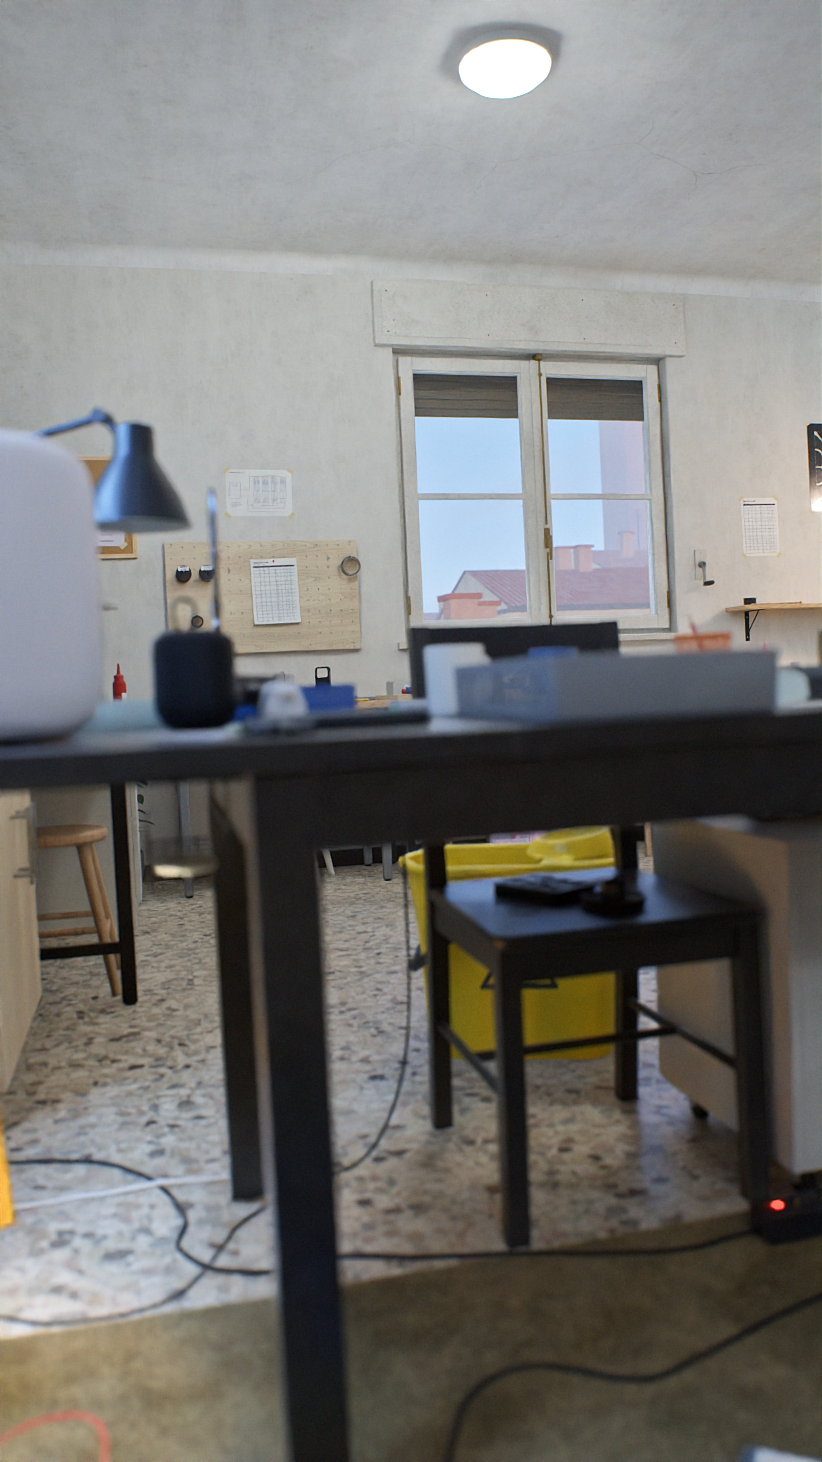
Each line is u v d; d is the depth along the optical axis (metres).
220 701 1.203
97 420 1.539
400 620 5.047
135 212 4.338
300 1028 0.974
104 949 2.839
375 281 4.946
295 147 3.877
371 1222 1.625
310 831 0.973
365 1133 1.961
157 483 1.501
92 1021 2.721
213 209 4.352
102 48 3.195
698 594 5.412
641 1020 2.539
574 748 1.027
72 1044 2.541
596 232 4.754
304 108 3.611
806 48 3.346
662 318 5.285
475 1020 2.312
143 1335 1.327
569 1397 1.173
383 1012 2.701
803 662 5.562
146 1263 1.526
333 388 4.953
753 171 4.203
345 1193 1.725
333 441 4.958
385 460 5.017
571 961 1.557
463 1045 1.800
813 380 5.553
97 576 1.138
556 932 1.532
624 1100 2.051
